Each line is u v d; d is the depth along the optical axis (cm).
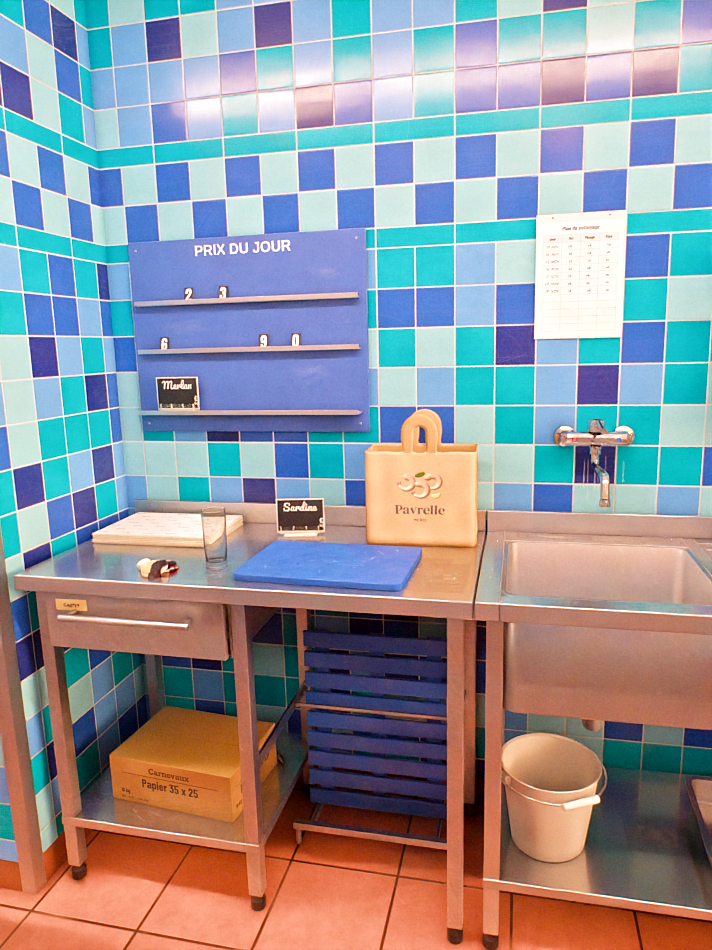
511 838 167.4
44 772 180.6
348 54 178.5
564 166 172.0
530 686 145.0
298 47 180.9
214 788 175.0
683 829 168.8
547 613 136.2
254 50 183.5
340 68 179.5
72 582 159.9
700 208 167.0
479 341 184.5
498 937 158.5
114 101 194.7
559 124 170.5
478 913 168.9
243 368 199.1
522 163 174.1
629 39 163.8
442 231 181.4
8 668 166.8
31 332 173.1
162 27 187.8
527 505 189.8
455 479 174.3
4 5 161.5
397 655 206.7
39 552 177.5
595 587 178.4
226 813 175.3
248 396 200.4
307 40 180.1
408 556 165.1
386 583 146.7
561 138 171.0
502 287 180.7
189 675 224.5
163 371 204.9
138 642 161.3
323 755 197.7
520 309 180.7
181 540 183.5
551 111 170.4
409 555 165.9
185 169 193.7
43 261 177.0
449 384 188.4
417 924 166.1
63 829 188.6
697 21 160.0
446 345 186.7
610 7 163.4
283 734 215.2
